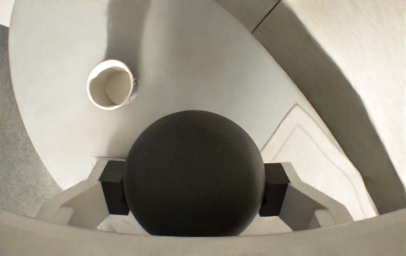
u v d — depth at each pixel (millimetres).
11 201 1226
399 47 246
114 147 344
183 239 53
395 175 482
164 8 330
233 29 339
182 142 79
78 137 340
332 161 364
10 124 1186
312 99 663
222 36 339
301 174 363
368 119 459
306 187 83
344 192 371
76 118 337
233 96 347
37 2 314
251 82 347
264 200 92
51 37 323
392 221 51
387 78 317
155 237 53
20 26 315
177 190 78
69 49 327
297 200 83
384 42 269
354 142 601
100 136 342
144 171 79
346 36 342
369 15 259
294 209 85
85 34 327
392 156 449
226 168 79
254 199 81
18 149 1203
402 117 338
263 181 83
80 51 329
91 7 323
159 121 84
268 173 92
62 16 321
